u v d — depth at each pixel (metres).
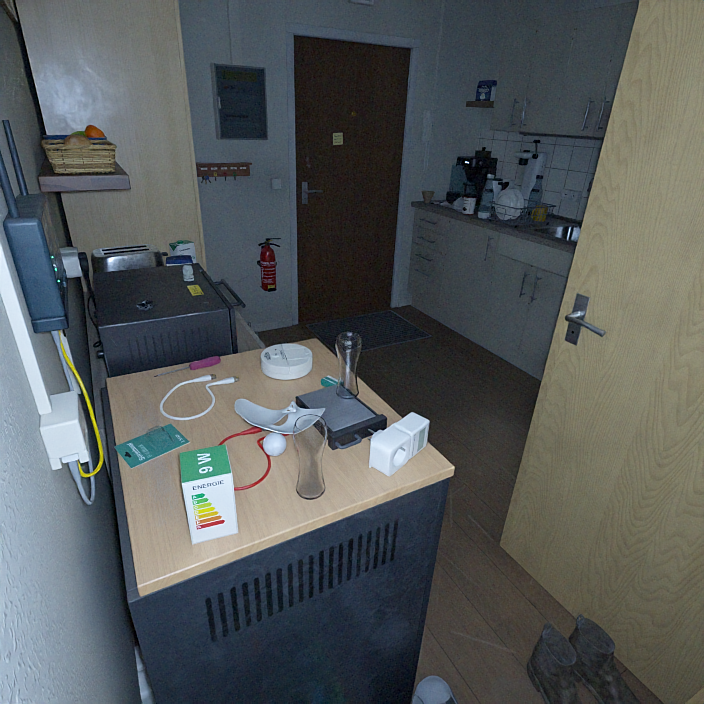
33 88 1.923
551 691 1.331
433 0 3.184
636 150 1.124
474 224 3.180
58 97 1.717
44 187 1.230
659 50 1.042
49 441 0.566
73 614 0.531
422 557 0.920
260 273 3.411
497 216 3.104
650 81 1.069
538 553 1.677
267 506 0.742
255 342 1.609
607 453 1.357
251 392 1.042
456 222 3.390
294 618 0.802
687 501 1.189
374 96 3.283
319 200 3.410
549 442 1.532
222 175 2.993
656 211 1.114
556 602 1.648
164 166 1.975
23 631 0.346
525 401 2.828
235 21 2.659
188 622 0.682
